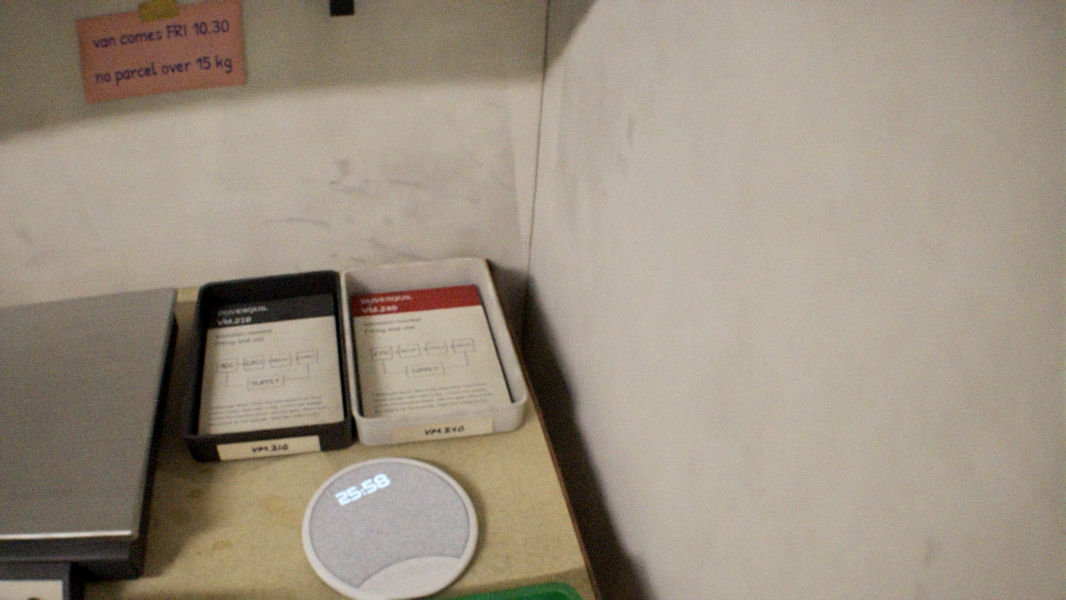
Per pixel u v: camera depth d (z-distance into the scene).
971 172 0.180
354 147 0.620
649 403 0.462
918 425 0.218
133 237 0.634
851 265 0.248
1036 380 0.164
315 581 0.460
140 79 0.538
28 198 0.585
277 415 0.548
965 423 0.195
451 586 0.460
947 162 0.190
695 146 0.360
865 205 0.235
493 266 0.725
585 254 0.559
